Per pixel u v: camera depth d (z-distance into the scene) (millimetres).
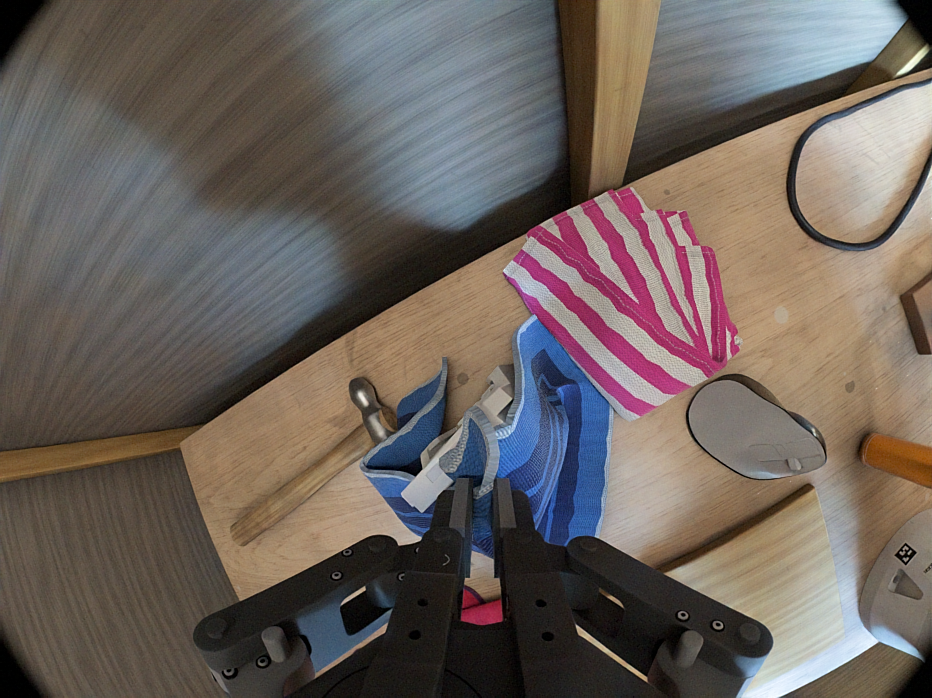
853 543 175
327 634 65
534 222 348
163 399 335
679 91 197
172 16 58
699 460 229
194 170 120
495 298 281
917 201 157
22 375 143
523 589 65
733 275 225
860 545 172
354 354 319
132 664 230
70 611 200
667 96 200
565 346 248
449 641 57
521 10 112
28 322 117
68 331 148
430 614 58
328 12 86
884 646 515
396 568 84
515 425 147
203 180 129
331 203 195
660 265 218
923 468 111
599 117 160
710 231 230
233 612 55
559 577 68
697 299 216
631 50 115
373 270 305
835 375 194
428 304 298
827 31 131
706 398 219
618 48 112
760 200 216
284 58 96
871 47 143
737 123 264
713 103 221
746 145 218
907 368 166
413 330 301
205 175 127
